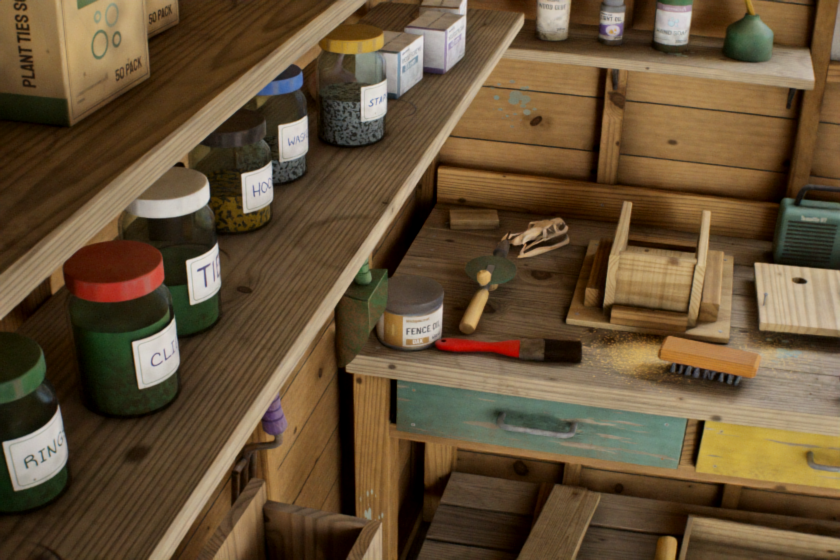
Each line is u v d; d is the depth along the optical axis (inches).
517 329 76.50
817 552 93.63
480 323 77.09
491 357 73.38
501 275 79.54
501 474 109.23
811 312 76.28
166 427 30.72
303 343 35.31
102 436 30.24
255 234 41.09
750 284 82.56
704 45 80.79
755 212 88.03
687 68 76.46
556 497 98.61
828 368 72.67
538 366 72.54
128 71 26.42
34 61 23.92
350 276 39.39
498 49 61.07
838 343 75.43
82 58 24.43
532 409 72.98
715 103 87.18
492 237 88.40
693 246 84.49
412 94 54.37
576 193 90.64
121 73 26.13
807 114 84.13
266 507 48.97
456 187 92.70
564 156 92.11
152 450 29.79
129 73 26.48
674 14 77.29
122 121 24.89
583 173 92.46
